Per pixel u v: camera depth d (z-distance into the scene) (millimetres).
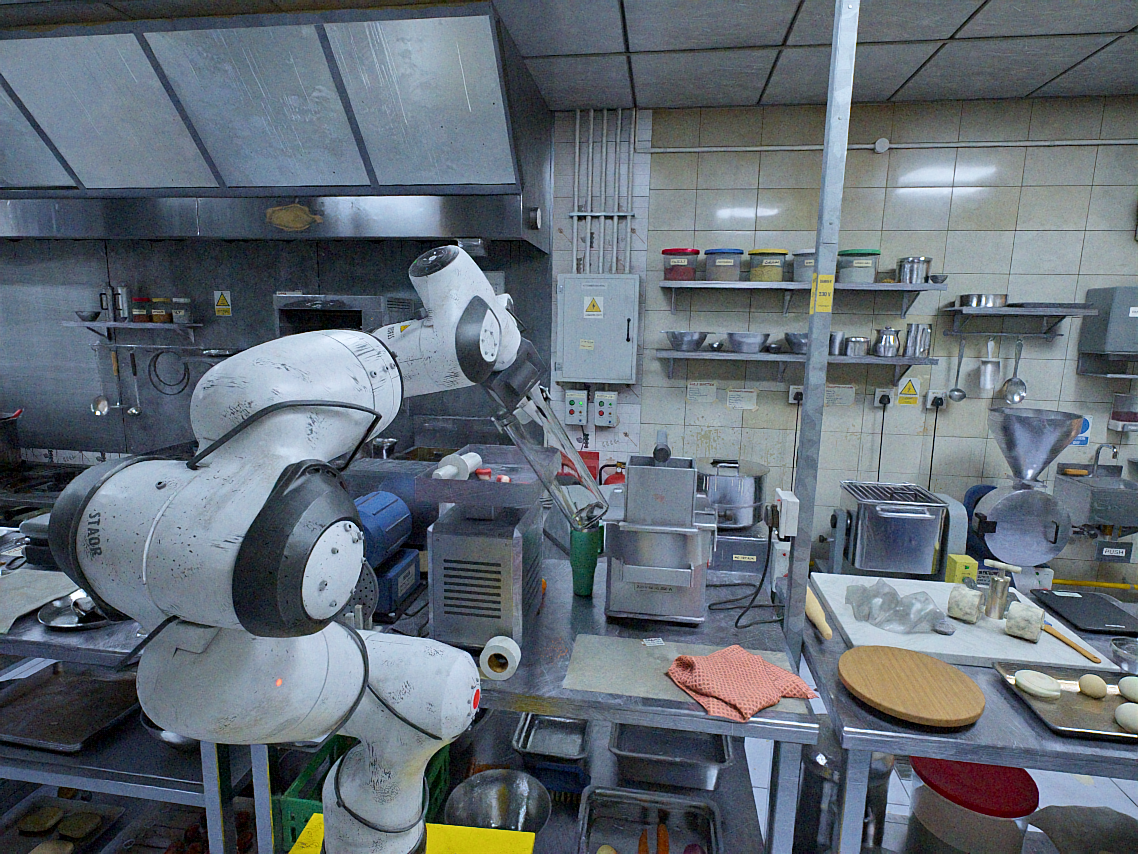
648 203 3181
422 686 640
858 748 1094
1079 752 1042
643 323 3283
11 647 1337
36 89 2527
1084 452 3070
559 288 3187
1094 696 1191
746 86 2789
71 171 2814
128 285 3684
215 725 434
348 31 2208
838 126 1223
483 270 3358
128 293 3620
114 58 2387
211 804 1351
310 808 1351
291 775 1811
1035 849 1679
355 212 2737
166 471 430
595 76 2707
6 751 1488
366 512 1413
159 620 430
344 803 666
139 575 397
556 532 2660
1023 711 1151
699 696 1163
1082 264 2938
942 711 1087
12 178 2912
